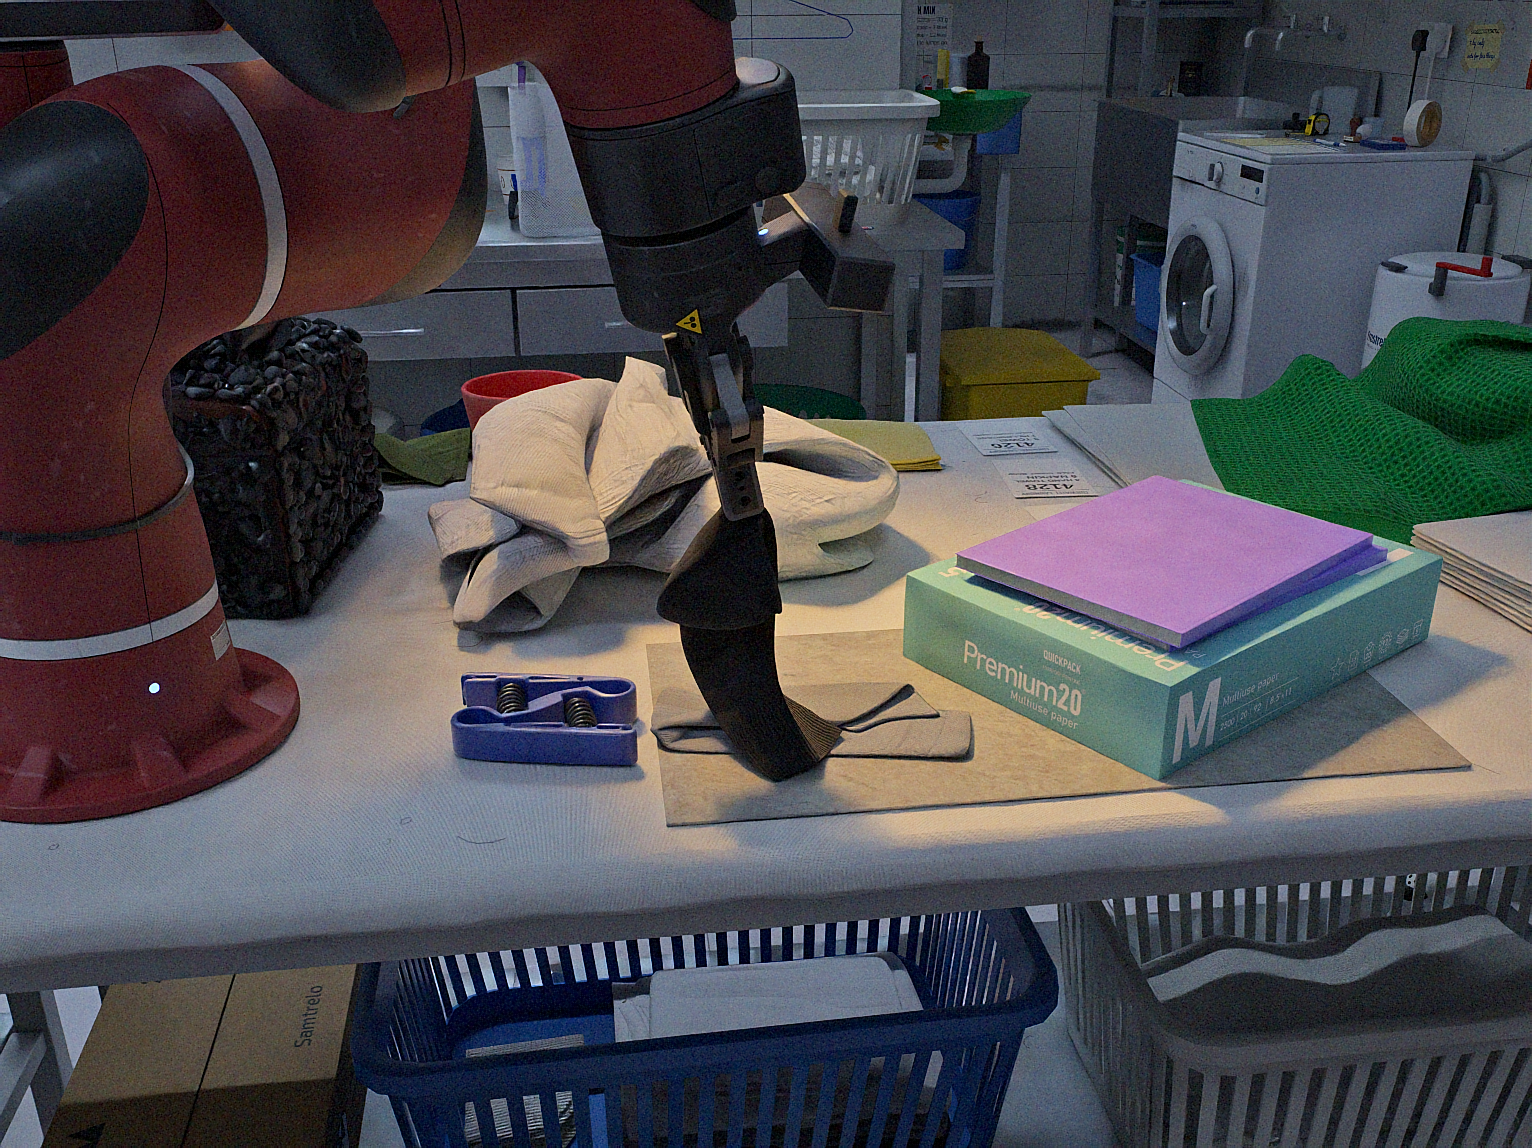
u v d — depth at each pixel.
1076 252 5.526
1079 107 5.313
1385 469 1.281
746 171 0.661
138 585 0.796
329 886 0.738
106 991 1.566
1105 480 1.316
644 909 0.762
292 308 0.774
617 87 0.618
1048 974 1.242
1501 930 1.517
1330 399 1.389
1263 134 3.982
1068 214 5.464
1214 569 0.904
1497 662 0.966
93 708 0.803
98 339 0.701
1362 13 4.289
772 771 0.819
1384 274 3.525
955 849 0.775
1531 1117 1.278
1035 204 5.432
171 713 0.827
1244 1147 1.332
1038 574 0.898
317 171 0.736
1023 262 5.514
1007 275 5.525
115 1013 1.396
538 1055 1.152
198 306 0.718
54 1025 1.592
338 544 1.137
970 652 0.917
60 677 0.794
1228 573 0.898
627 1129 1.330
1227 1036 1.169
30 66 0.714
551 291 2.366
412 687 0.940
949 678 0.938
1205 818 0.793
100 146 0.667
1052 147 5.357
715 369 0.702
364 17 0.543
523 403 1.081
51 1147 1.237
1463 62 3.815
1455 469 1.218
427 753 0.860
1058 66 5.246
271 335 1.091
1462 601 1.059
